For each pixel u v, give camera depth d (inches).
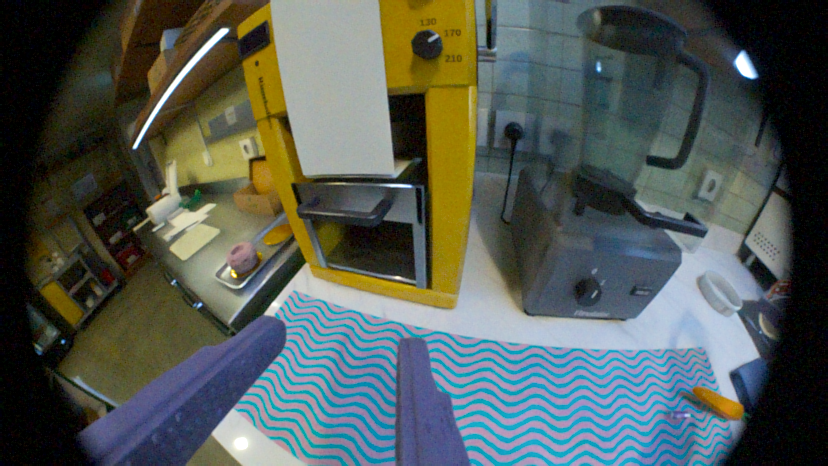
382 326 11.21
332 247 13.50
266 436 6.13
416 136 9.78
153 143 36.15
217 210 27.91
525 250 11.54
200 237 20.93
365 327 11.19
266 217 23.10
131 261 68.02
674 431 3.03
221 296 13.12
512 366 8.63
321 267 13.14
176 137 30.52
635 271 6.61
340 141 7.17
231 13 7.06
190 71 12.29
